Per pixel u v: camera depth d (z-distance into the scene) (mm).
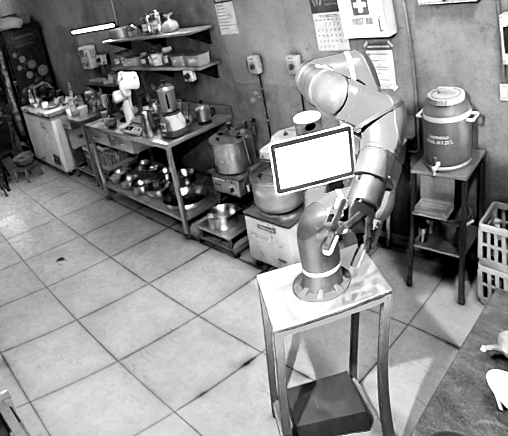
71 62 6523
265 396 1842
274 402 1660
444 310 1933
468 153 1869
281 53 3221
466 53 1956
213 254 3397
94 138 4766
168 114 3669
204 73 3850
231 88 3810
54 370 2431
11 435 1421
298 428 1403
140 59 4651
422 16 2154
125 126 4276
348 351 1937
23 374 2421
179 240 3755
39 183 6041
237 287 2889
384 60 2472
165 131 3694
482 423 772
